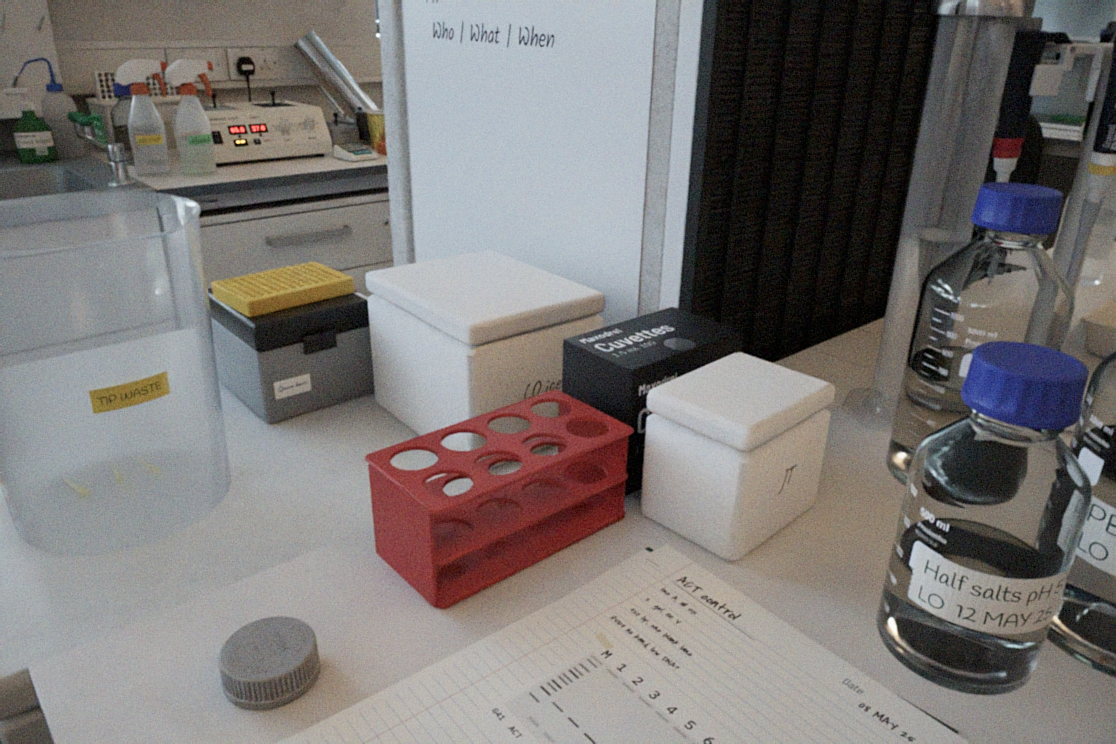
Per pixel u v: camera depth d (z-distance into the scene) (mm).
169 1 2173
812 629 477
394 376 834
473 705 416
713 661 448
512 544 539
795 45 752
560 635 465
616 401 586
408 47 1023
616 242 825
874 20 824
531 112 875
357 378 889
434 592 483
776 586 513
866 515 589
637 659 449
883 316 1039
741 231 787
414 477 489
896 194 970
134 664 440
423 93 1023
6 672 517
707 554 542
